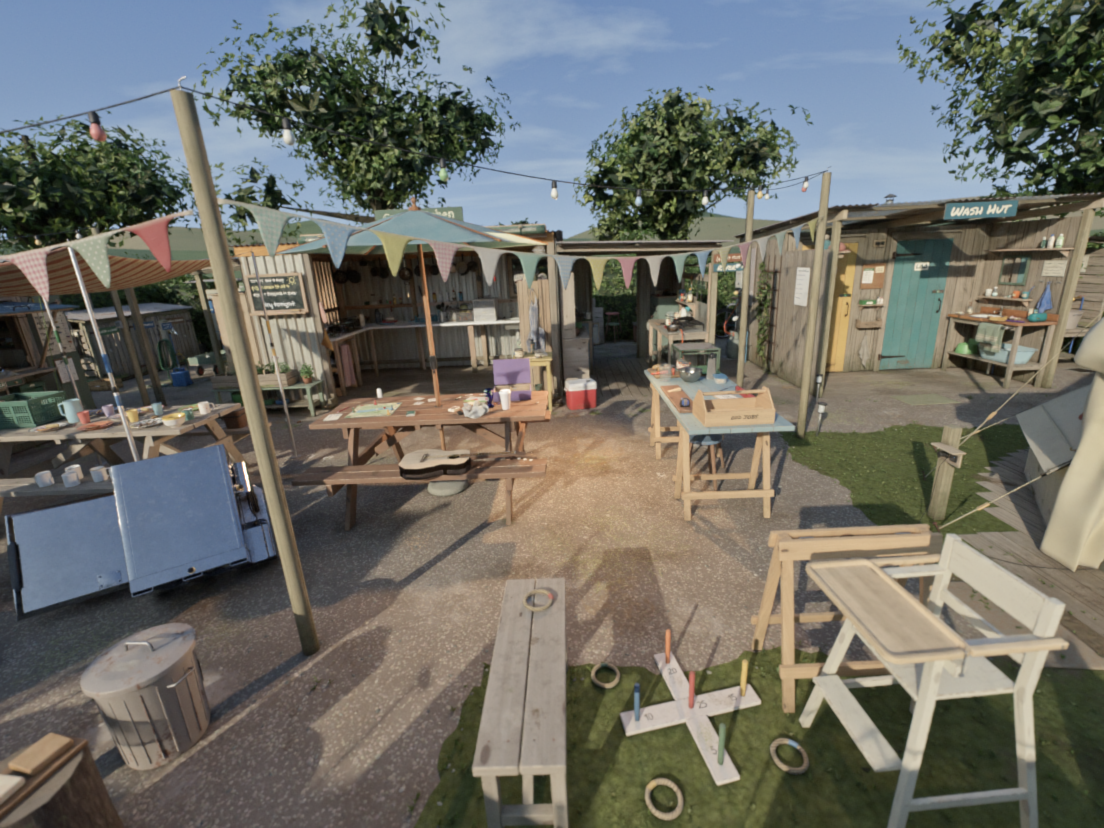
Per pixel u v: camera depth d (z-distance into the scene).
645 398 6.511
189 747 1.948
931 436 4.780
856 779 1.725
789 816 1.622
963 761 1.769
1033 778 1.448
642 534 3.314
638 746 1.877
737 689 2.083
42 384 5.658
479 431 3.991
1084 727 1.864
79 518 2.831
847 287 7.050
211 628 2.612
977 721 1.915
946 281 7.019
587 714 2.019
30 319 5.678
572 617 2.572
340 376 7.262
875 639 1.350
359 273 8.589
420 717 2.040
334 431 5.743
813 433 4.997
